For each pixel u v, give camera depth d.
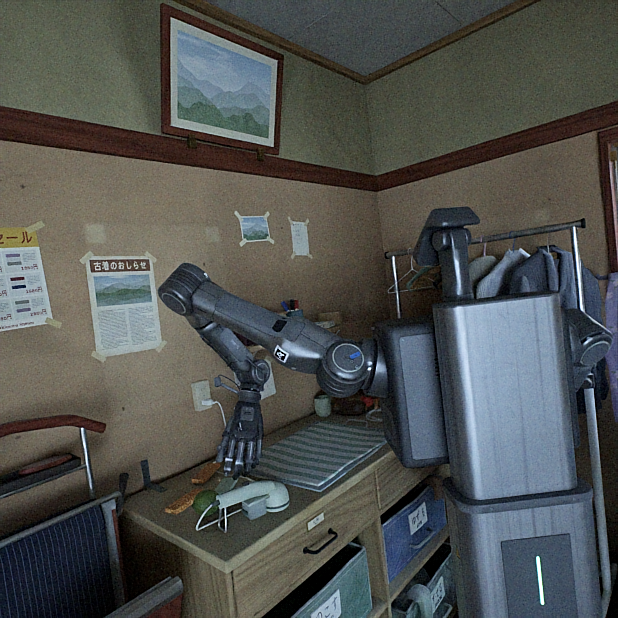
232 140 1.635
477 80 1.993
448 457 0.886
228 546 0.963
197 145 1.539
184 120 1.488
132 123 1.391
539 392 0.758
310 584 1.459
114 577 1.071
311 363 0.961
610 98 1.681
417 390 0.878
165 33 1.375
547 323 0.752
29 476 0.994
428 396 0.879
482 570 0.762
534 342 0.754
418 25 1.926
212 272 1.582
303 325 0.975
